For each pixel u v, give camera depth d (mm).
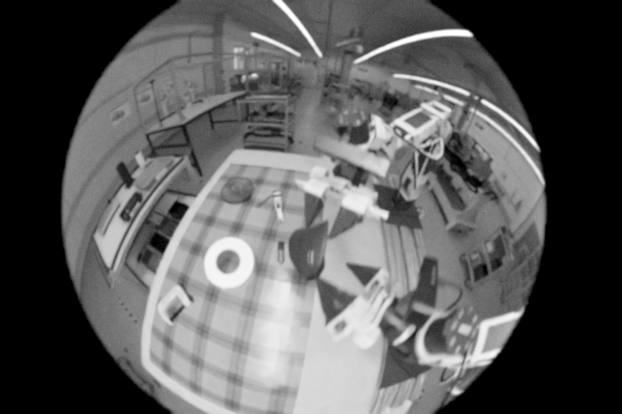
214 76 3483
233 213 547
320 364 254
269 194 623
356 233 538
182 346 209
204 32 1528
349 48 2266
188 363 174
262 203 588
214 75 3448
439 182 1937
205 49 2211
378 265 459
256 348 272
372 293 194
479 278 792
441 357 56
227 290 369
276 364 247
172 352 176
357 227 555
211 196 591
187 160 661
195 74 2621
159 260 580
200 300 330
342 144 214
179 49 1323
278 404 144
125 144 1431
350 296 157
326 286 176
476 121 3706
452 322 63
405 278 411
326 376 226
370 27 2428
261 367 234
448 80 3738
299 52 8754
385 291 167
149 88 1358
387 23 1579
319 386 202
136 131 1633
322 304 162
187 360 181
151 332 186
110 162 1105
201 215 524
